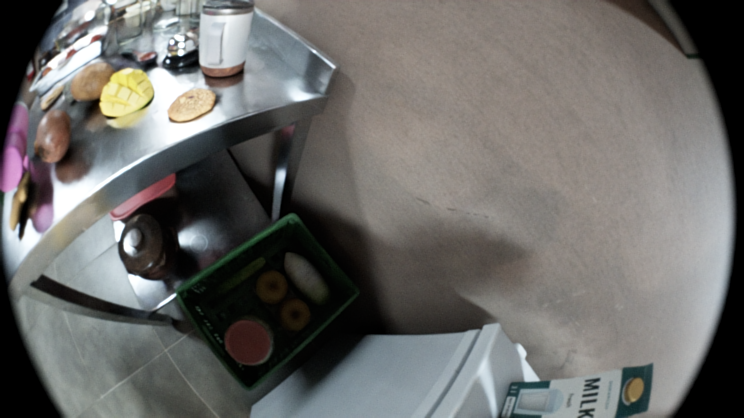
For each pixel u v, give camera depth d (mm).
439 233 373
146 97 185
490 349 252
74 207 96
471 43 193
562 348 271
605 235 173
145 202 525
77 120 112
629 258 149
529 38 147
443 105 261
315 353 863
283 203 626
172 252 525
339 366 563
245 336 375
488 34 174
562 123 170
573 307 237
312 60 316
